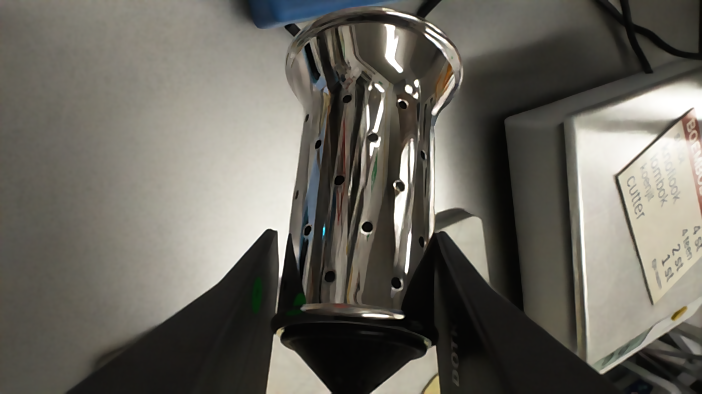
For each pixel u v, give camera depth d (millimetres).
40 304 329
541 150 419
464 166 459
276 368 397
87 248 335
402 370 454
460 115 445
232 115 358
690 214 463
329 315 99
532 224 458
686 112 432
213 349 80
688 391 1446
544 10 462
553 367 76
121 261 346
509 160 460
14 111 301
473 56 438
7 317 322
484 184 474
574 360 77
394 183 113
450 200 460
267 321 115
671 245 460
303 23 367
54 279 330
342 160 115
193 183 356
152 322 364
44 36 300
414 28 126
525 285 496
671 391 1542
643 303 464
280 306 110
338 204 110
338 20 126
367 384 106
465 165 459
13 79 297
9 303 321
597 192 402
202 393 75
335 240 107
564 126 383
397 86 124
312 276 105
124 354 78
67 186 322
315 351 105
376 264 104
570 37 483
